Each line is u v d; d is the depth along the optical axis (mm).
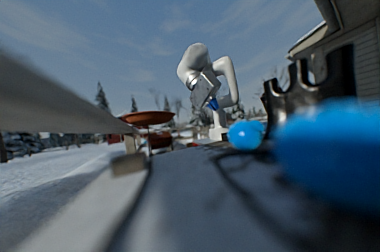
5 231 325
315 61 2035
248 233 53
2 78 60
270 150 143
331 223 53
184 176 127
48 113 98
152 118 629
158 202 86
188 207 76
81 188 643
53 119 122
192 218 66
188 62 325
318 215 58
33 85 77
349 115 51
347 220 53
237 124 206
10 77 63
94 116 170
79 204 97
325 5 1246
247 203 68
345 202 50
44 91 86
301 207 64
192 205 77
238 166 136
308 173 61
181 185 108
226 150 229
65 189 574
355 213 56
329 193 58
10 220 354
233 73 487
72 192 584
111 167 149
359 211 57
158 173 147
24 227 357
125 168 155
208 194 88
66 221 77
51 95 92
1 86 59
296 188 81
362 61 1618
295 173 69
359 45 1621
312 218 71
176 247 51
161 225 64
